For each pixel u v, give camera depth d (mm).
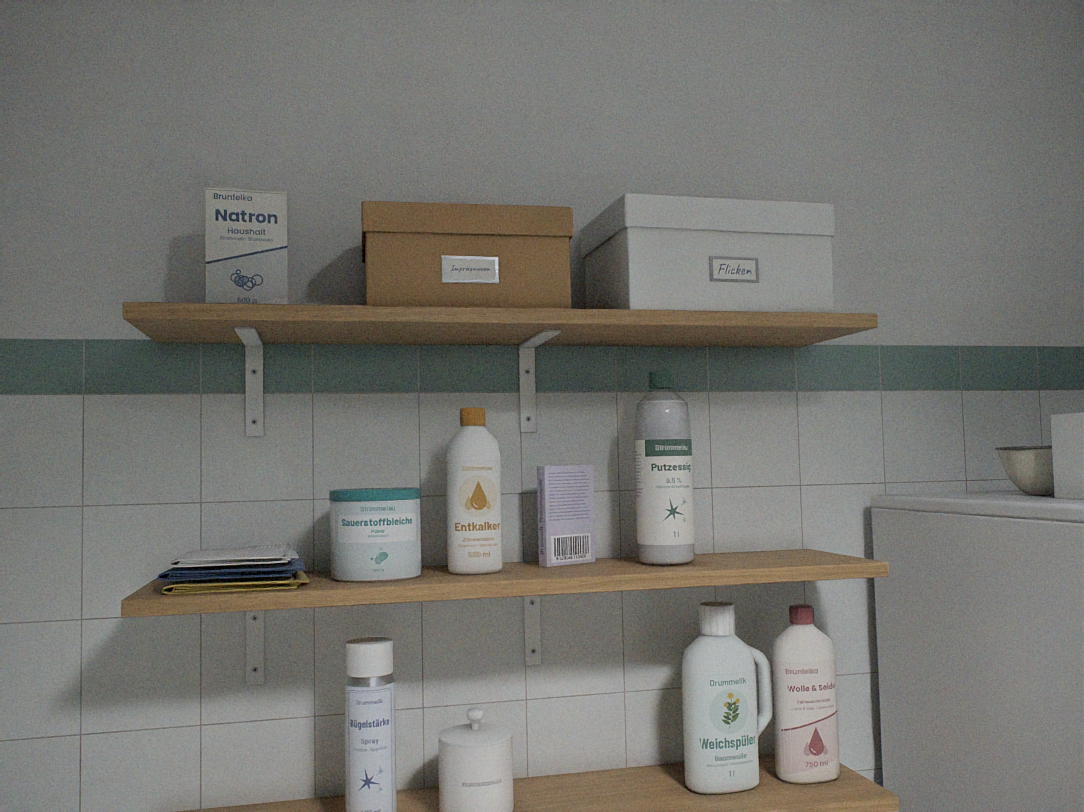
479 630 1374
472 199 1416
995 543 1210
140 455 1288
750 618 1468
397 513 1195
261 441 1324
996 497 1306
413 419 1373
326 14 1386
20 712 1235
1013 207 1626
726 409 1482
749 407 1491
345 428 1351
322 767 1313
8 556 1244
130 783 1258
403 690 1344
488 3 1441
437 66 1417
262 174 1350
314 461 1338
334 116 1378
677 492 1292
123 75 1317
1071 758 1089
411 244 1186
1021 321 1614
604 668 1411
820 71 1560
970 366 1584
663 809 1235
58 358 1273
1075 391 1627
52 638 1249
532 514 1402
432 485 1373
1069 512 1089
